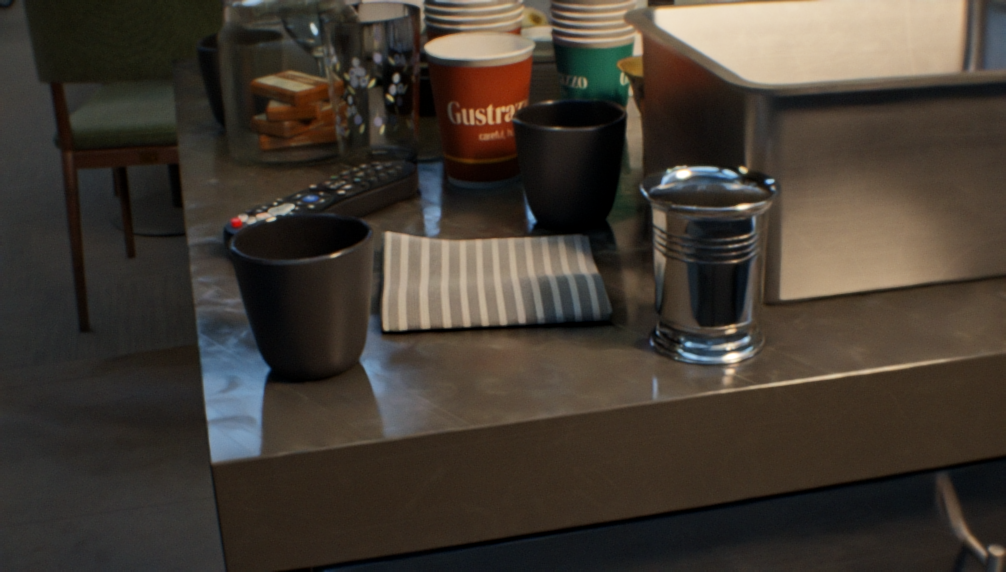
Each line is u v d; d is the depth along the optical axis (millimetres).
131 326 3329
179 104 1482
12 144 4809
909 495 945
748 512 920
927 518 957
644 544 912
